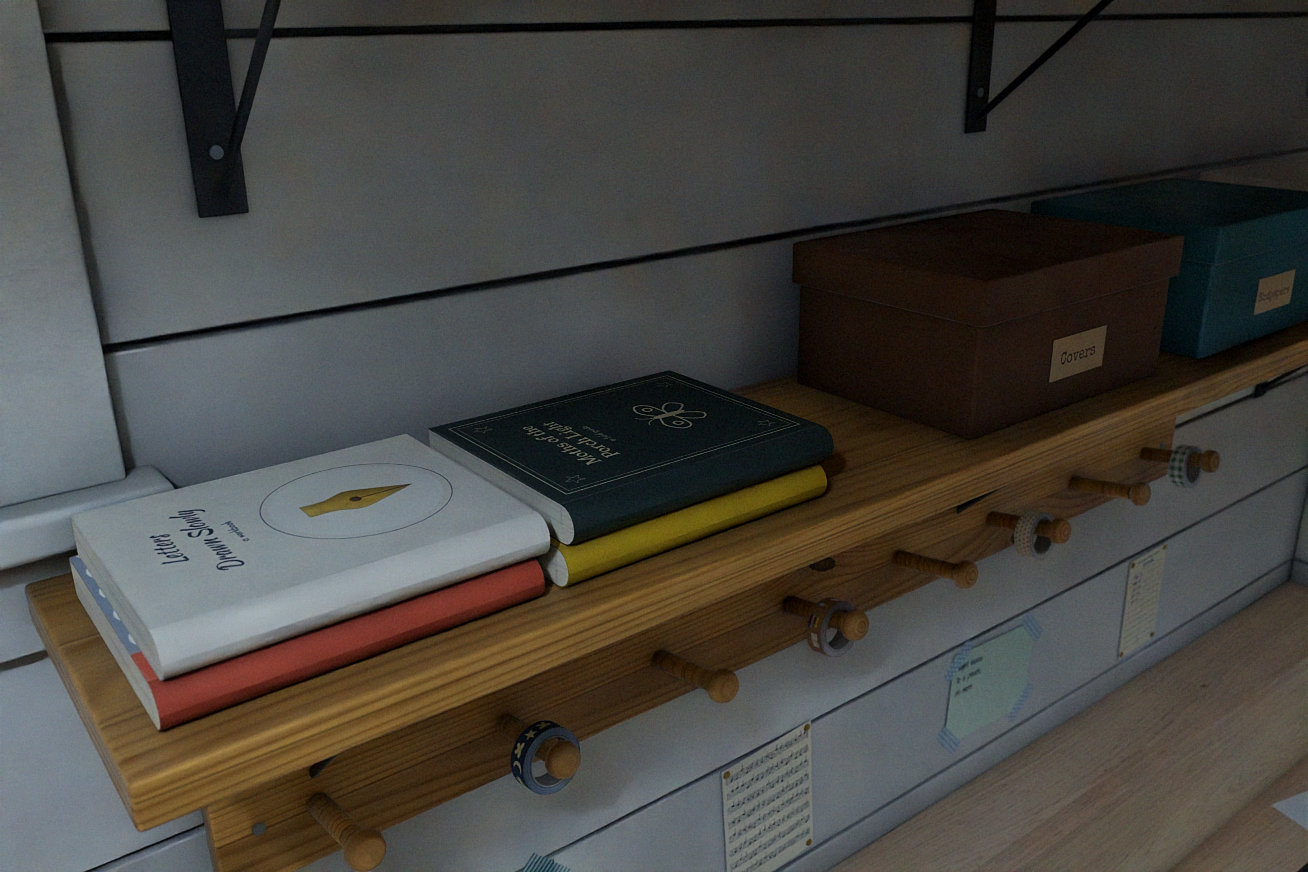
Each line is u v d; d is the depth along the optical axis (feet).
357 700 1.425
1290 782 4.692
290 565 1.485
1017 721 3.868
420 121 1.962
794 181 2.544
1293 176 3.400
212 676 1.372
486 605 1.586
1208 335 2.747
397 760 2.226
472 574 1.562
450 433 1.953
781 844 3.198
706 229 2.424
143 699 1.399
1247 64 3.628
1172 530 4.201
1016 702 3.812
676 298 2.423
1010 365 2.262
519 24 2.078
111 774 1.361
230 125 1.756
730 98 2.368
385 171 1.947
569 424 1.988
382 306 2.016
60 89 1.614
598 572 1.705
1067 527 3.111
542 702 2.420
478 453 1.861
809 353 2.561
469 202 2.062
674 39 2.241
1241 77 3.627
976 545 3.298
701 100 2.323
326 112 1.857
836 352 2.492
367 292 1.987
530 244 2.165
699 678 2.455
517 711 2.384
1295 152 4.015
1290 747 4.700
